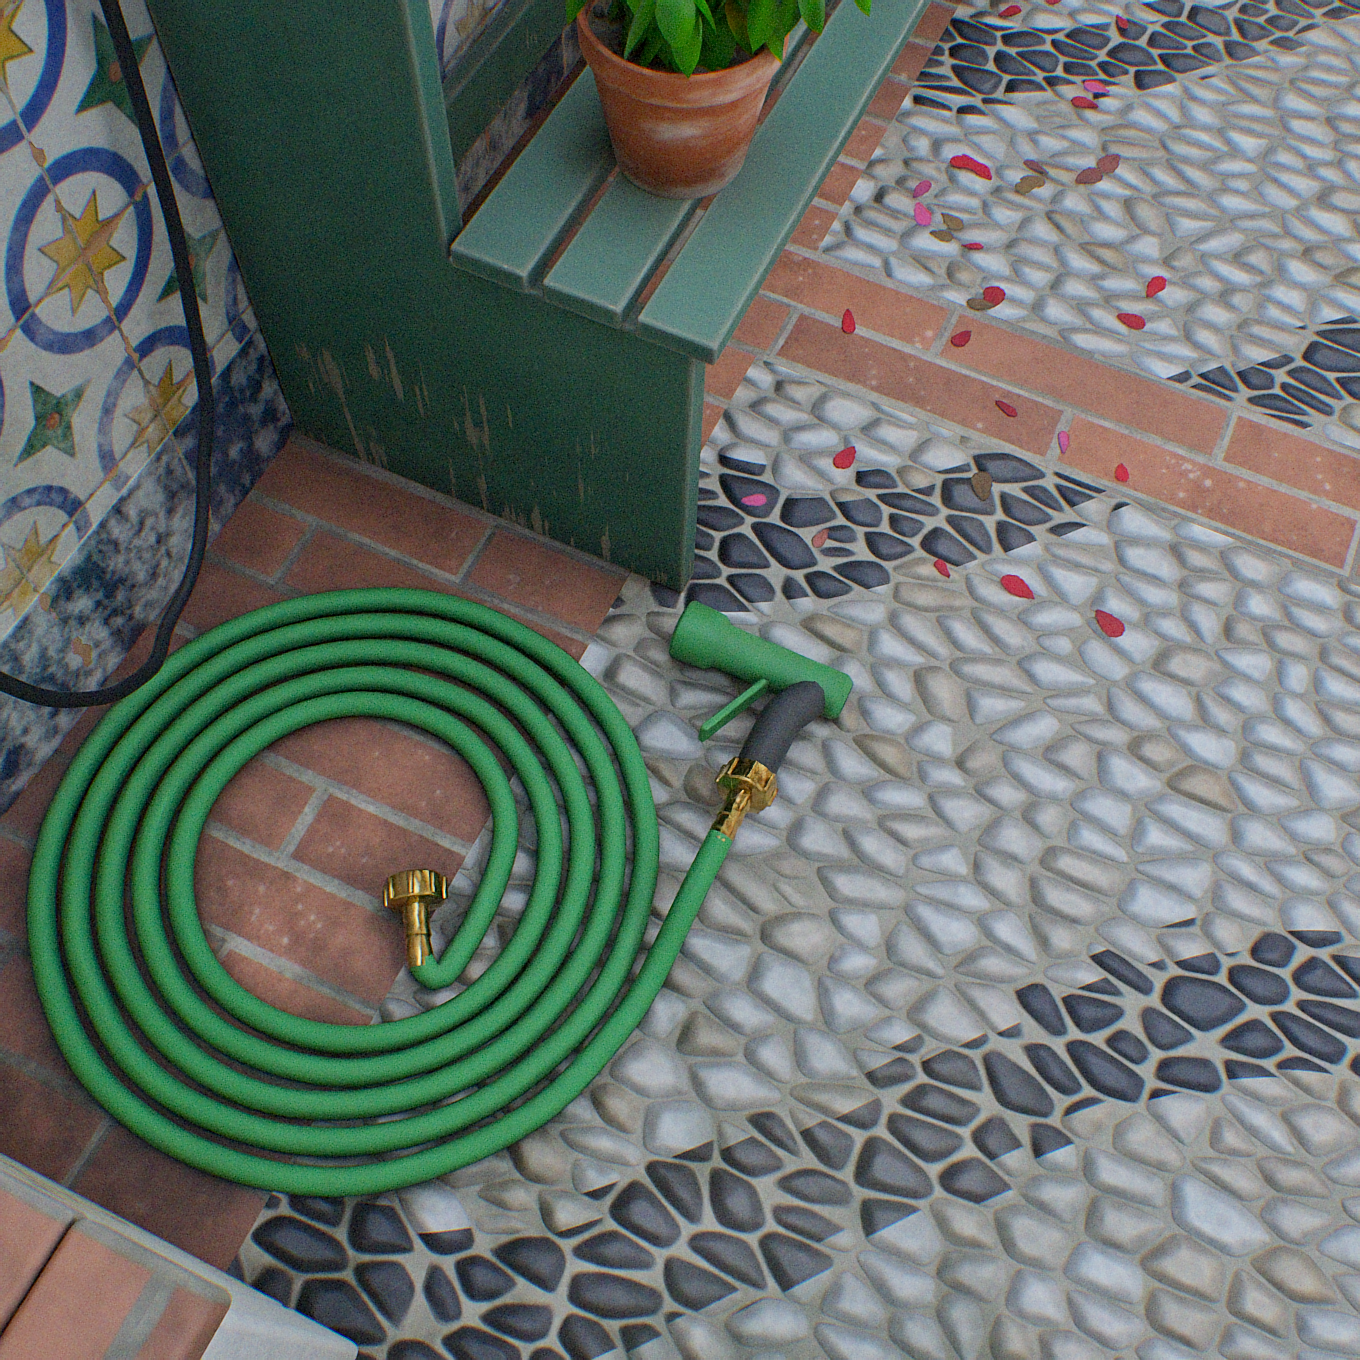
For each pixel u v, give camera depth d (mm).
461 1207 823
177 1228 811
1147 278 1186
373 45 702
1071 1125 858
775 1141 847
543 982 873
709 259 805
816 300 1160
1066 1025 886
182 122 818
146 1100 844
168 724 959
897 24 906
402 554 1030
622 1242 817
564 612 1012
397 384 955
